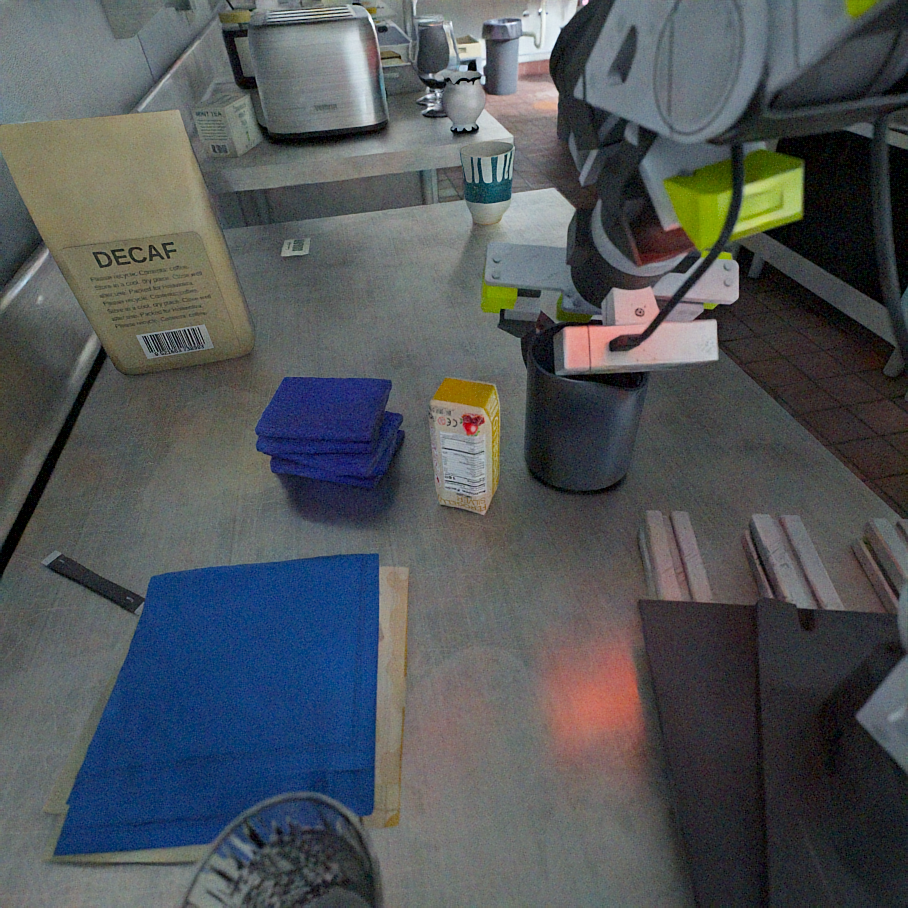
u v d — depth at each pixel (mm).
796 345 2138
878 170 221
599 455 427
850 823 233
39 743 339
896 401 1870
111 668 370
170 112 508
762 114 196
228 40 1582
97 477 505
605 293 345
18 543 454
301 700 329
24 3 752
